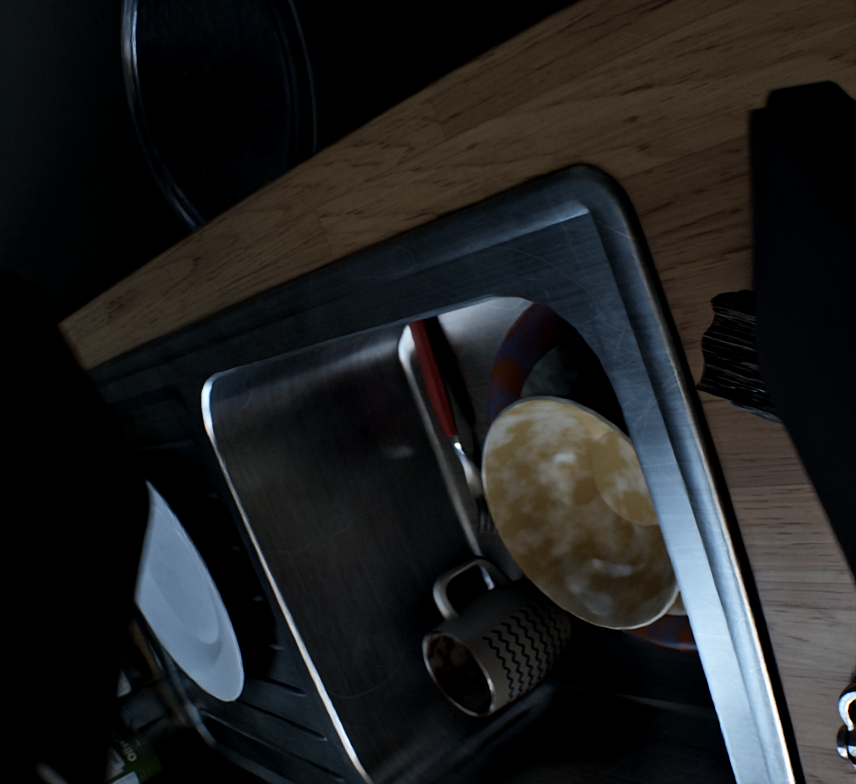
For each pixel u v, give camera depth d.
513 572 0.754
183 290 0.627
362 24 0.893
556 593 0.600
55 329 0.082
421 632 0.751
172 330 0.664
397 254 0.430
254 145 0.977
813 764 0.349
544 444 0.607
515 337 0.622
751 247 0.295
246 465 0.687
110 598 0.081
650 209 0.320
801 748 0.351
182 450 0.745
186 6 0.983
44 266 1.881
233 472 0.681
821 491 0.075
